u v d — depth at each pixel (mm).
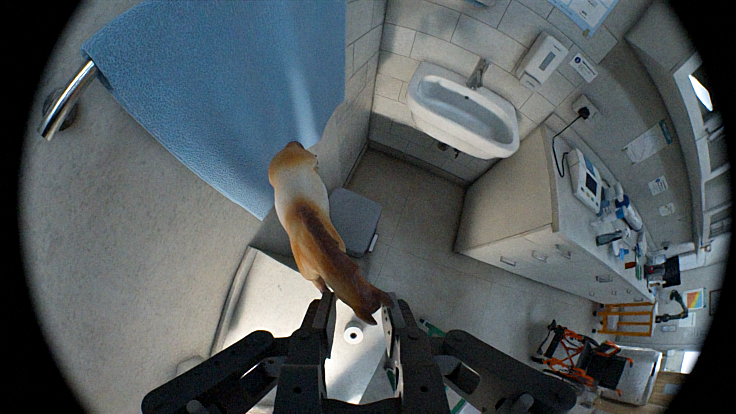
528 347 1033
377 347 406
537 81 468
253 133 224
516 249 780
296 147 177
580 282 805
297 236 121
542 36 326
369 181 1405
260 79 195
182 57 76
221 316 346
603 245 463
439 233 1326
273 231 549
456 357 53
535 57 391
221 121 162
